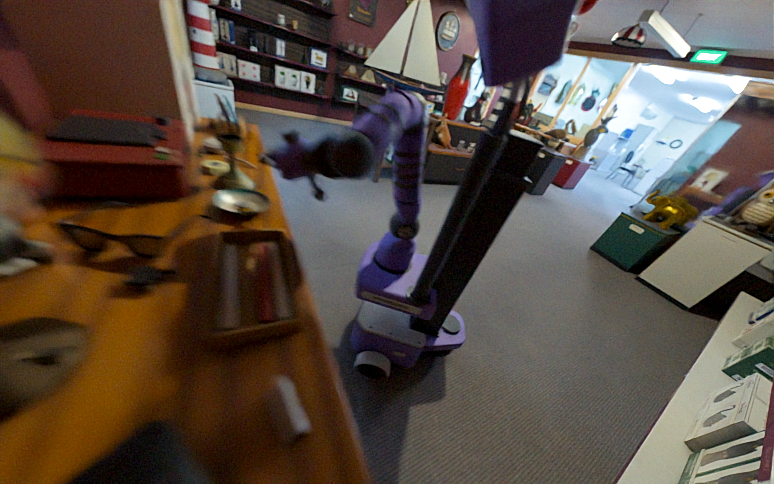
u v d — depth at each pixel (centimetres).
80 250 39.3
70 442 23.4
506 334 152.8
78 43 58.9
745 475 53.4
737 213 219.2
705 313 245.1
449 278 89.4
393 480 85.1
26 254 35.5
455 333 110.9
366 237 195.9
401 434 96.4
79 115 54.4
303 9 348.5
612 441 116.4
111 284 36.3
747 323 150.6
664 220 261.1
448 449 96.6
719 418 73.8
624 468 65.5
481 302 170.3
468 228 77.5
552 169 406.0
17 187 17.4
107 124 54.5
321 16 362.0
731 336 133.2
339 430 29.6
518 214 330.6
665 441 73.9
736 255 209.4
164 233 46.6
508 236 267.2
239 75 341.7
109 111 67.7
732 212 220.1
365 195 255.0
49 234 40.1
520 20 39.7
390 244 89.3
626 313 207.4
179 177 52.7
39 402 25.0
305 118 433.4
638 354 170.3
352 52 405.9
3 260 33.0
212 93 273.2
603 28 441.5
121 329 32.0
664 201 253.1
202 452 25.2
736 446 62.8
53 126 50.1
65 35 57.5
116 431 24.8
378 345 104.1
